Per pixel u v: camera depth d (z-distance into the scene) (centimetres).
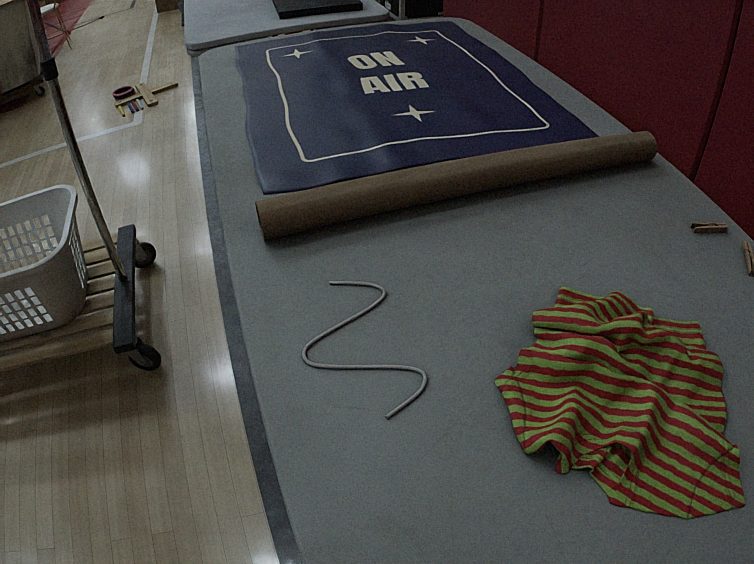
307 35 127.5
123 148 237.6
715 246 66.5
